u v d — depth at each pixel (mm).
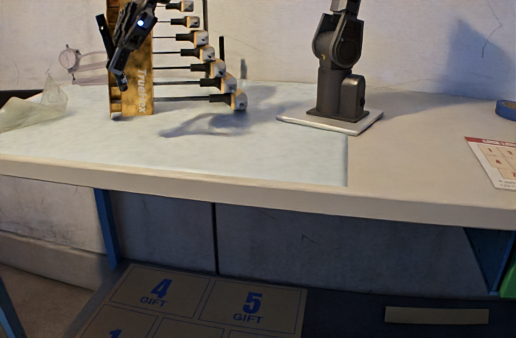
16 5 1159
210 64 750
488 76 932
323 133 654
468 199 437
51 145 615
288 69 1060
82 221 1467
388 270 1242
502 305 1126
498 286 519
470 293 1207
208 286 1289
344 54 652
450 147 599
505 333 1009
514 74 908
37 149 600
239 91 799
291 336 1083
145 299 1223
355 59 662
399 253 1207
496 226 430
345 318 1149
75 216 1466
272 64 1064
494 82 933
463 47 921
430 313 1105
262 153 573
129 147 600
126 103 740
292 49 1035
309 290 1275
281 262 1323
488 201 431
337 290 1308
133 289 1265
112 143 618
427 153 574
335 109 703
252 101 849
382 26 955
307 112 724
